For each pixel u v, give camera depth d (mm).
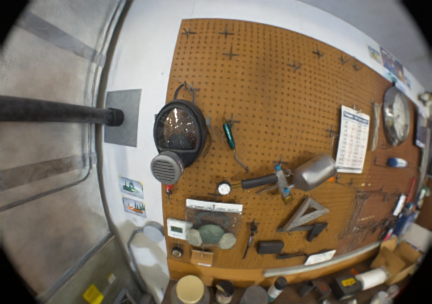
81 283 205
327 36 337
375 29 233
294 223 396
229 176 417
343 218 413
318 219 420
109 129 447
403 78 289
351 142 352
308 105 369
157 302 660
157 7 367
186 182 429
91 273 271
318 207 386
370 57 318
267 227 440
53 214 205
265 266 469
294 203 416
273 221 430
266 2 338
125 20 381
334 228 422
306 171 312
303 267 443
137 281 611
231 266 478
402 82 296
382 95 320
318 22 330
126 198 487
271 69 363
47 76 166
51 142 219
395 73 299
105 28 298
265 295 381
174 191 437
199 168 420
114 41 398
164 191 440
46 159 203
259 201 422
